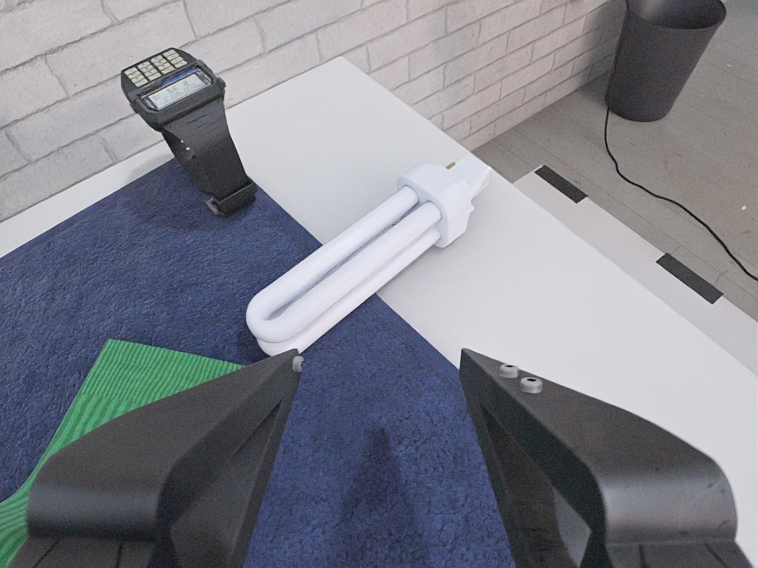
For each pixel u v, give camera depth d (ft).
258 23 2.688
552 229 0.809
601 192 4.382
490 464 0.388
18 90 2.206
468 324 0.723
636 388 0.650
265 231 0.838
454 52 3.755
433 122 4.166
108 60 2.356
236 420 0.315
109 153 2.669
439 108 4.091
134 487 0.223
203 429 0.276
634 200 4.302
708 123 4.781
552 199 4.374
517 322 0.719
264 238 0.829
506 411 0.346
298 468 0.615
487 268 0.776
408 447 0.619
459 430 0.626
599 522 0.223
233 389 0.344
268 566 0.554
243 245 0.824
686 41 4.053
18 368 0.726
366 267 0.678
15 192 2.497
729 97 4.977
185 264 0.812
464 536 0.557
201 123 0.699
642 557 0.215
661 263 3.911
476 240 0.808
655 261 3.926
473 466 0.600
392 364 0.684
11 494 0.621
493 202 0.851
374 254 0.684
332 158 0.945
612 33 4.912
